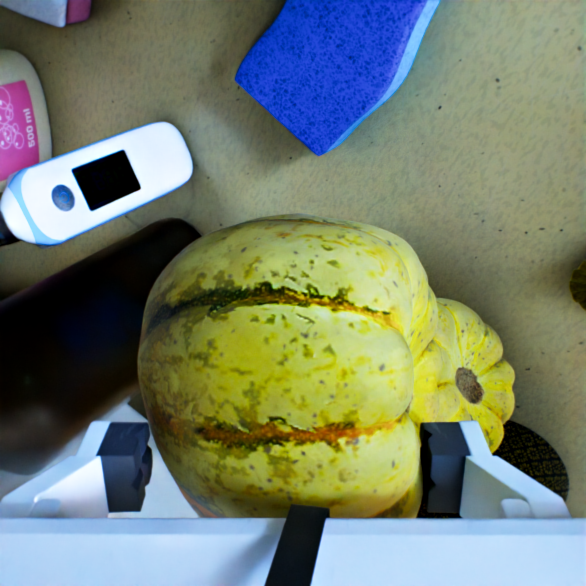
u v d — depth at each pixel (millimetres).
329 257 164
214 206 454
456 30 328
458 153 353
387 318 163
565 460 396
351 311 159
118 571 123
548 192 337
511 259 362
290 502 157
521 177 341
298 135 366
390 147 371
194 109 429
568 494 404
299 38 342
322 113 353
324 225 176
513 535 130
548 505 149
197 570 123
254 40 386
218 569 124
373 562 125
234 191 440
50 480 159
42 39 472
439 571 122
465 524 134
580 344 362
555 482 382
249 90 370
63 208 359
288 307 159
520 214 349
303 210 418
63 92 482
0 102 460
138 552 127
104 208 381
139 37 428
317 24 334
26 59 481
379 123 368
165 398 170
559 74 313
